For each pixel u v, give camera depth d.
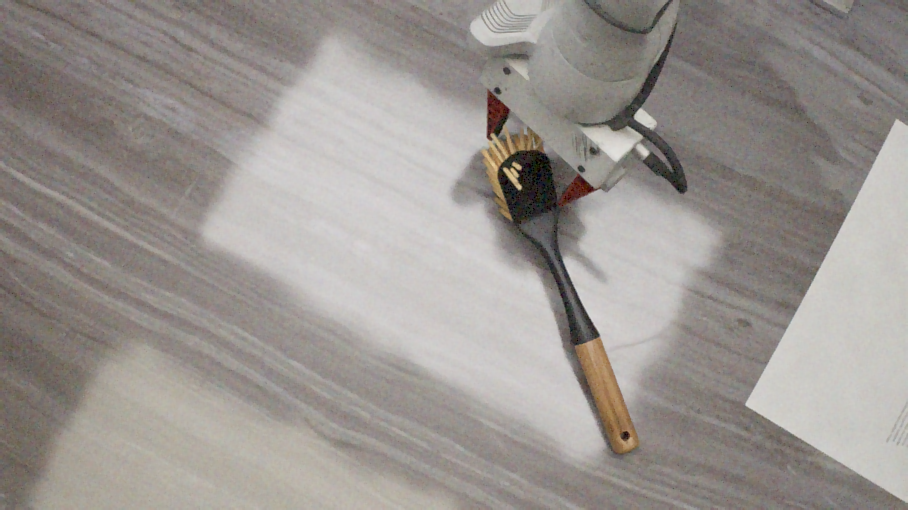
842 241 0.932
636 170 0.938
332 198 0.920
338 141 0.931
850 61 0.971
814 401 0.900
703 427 0.891
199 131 0.928
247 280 0.901
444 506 0.868
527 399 0.890
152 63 0.940
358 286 0.905
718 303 0.915
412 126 0.937
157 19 0.949
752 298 0.918
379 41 0.953
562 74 0.713
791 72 0.966
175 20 0.950
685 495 0.878
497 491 0.873
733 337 0.909
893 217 0.940
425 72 0.949
